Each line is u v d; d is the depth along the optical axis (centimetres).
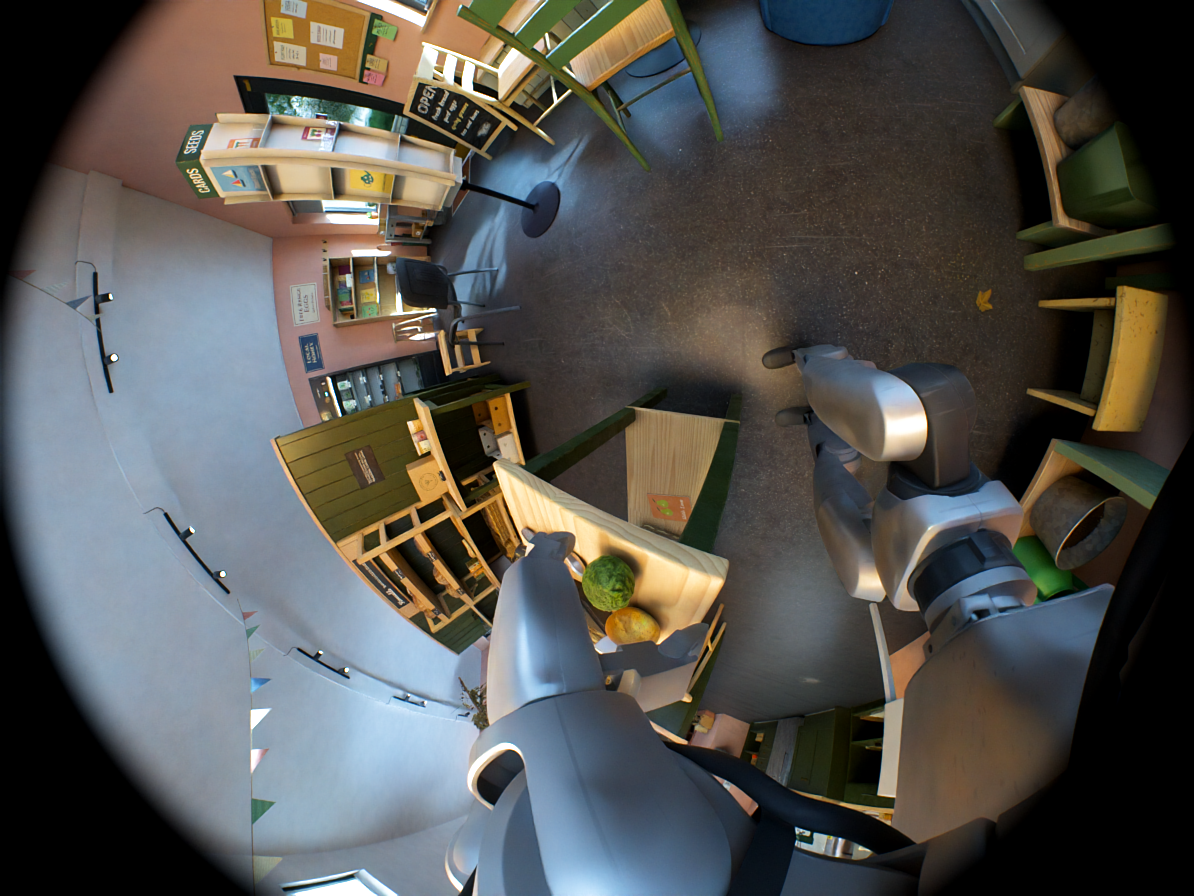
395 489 122.3
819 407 21.9
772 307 59.9
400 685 130.7
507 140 104.4
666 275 80.5
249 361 87.6
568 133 77.7
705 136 47.4
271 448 111.8
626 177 73.0
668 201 67.9
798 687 67.0
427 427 107.3
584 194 88.2
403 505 126.4
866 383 12.6
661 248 77.5
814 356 33.4
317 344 174.1
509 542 172.6
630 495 84.9
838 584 55.2
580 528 25.5
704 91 27.2
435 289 99.3
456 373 280.9
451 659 274.3
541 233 112.4
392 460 121.3
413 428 116.8
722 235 61.6
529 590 7.2
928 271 20.6
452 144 119.6
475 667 328.1
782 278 54.4
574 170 85.7
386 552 91.9
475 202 150.8
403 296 82.1
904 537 6.9
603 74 26.2
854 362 17.7
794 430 65.1
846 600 51.5
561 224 103.0
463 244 182.1
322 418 157.4
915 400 8.0
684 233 69.7
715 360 79.1
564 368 134.0
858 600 46.9
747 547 87.2
